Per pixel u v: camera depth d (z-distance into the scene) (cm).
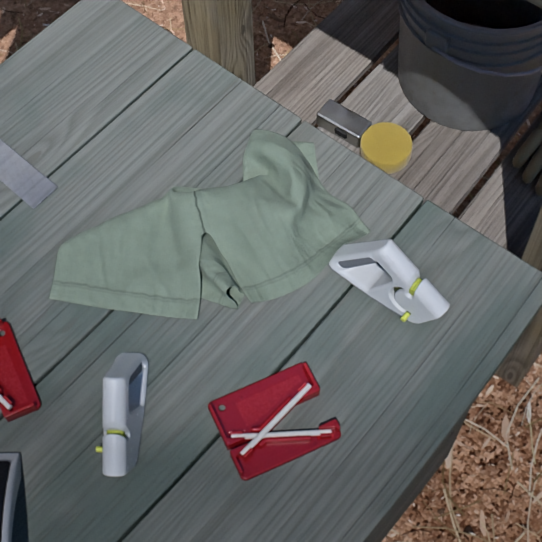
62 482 77.3
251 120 102.7
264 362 84.8
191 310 87.9
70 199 96.5
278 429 80.6
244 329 87.0
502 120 140.4
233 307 88.1
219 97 104.8
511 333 86.0
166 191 97.1
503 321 86.8
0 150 100.2
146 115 103.4
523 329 86.3
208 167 98.9
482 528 125.5
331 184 97.3
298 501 76.2
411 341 85.8
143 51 109.3
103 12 113.3
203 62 108.1
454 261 91.2
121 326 87.3
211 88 105.7
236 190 92.9
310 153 99.0
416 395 82.3
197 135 101.6
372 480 77.3
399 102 145.4
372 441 79.6
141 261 91.3
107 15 113.0
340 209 94.3
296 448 78.9
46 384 83.4
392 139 137.9
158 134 101.7
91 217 95.1
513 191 134.5
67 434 80.3
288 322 87.4
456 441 134.5
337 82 148.1
